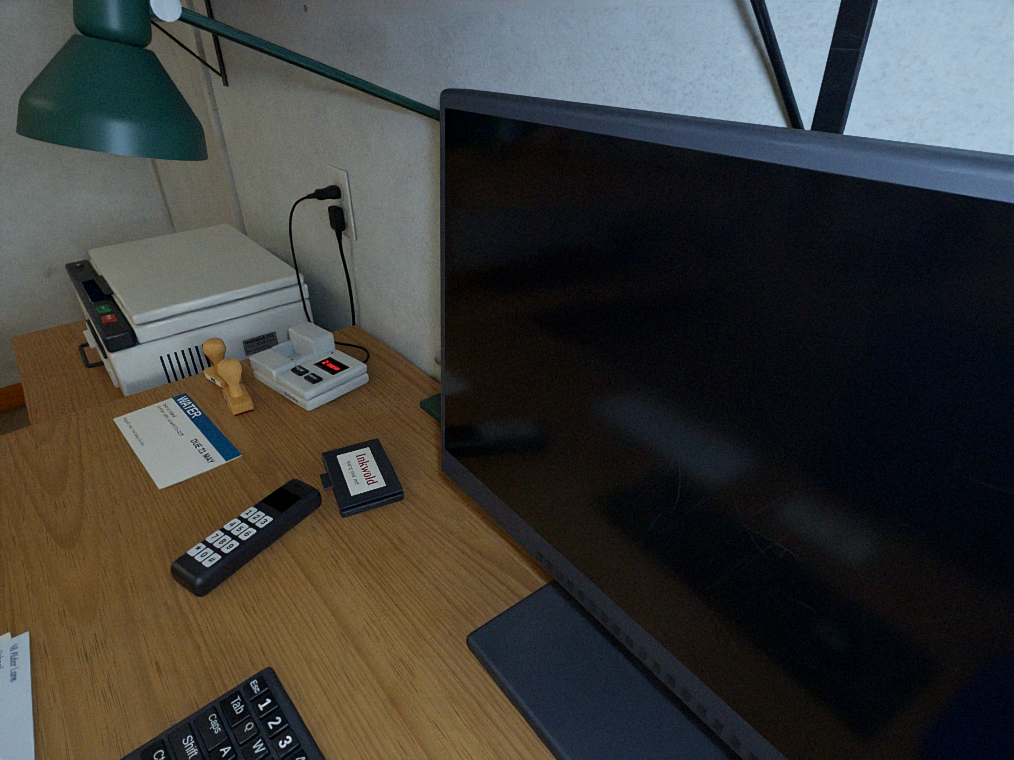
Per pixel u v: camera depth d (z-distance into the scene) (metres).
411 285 0.926
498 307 0.437
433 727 0.466
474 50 0.639
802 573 0.289
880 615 0.263
